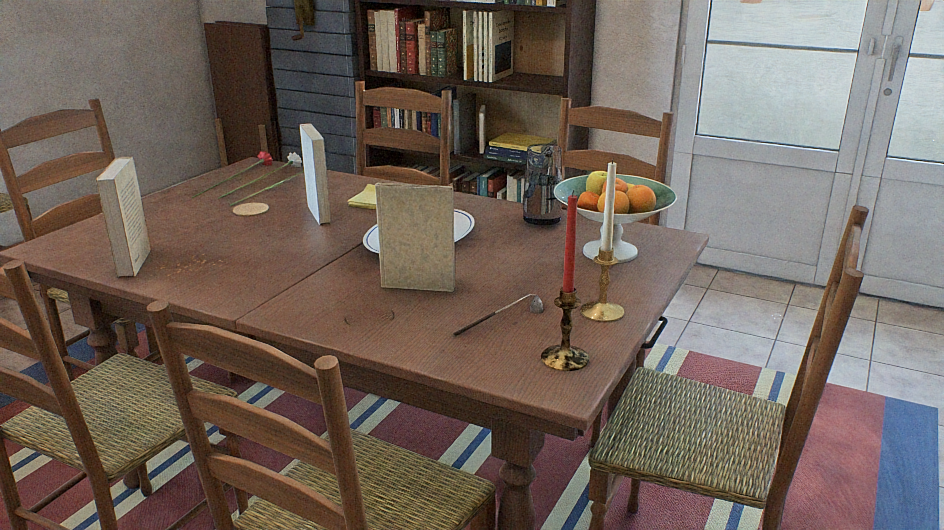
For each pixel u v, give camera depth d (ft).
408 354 5.197
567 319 4.992
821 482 7.782
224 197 7.962
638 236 6.996
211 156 16.002
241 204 7.718
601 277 5.587
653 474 5.597
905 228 10.889
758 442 5.900
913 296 11.138
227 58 14.418
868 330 10.537
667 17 11.197
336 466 3.977
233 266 6.460
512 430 5.140
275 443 4.232
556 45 12.039
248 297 5.955
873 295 11.419
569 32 10.897
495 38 11.642
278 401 9.074
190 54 15.043
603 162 8.502
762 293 11.533
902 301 11.257
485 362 5.103
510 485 5.355
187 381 4.456
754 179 11.569
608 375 4.958
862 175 10.857
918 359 9.873
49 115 8.184
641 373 6.761
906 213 10.812
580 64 11.468
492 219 7.384
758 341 10.286
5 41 11.913
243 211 7.544
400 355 5.186
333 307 5.802
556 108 12.424
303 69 13.098
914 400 9.071
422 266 5.970
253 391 9.262
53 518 7.381
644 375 6.733
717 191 11.885
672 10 11.131
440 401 5.250
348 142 13.263
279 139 14.967
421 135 9.254
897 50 9.961
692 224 12.258
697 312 11.013
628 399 6.411
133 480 7.701
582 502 7.534
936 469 7.956
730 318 10.852
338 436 3.864
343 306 5.816
